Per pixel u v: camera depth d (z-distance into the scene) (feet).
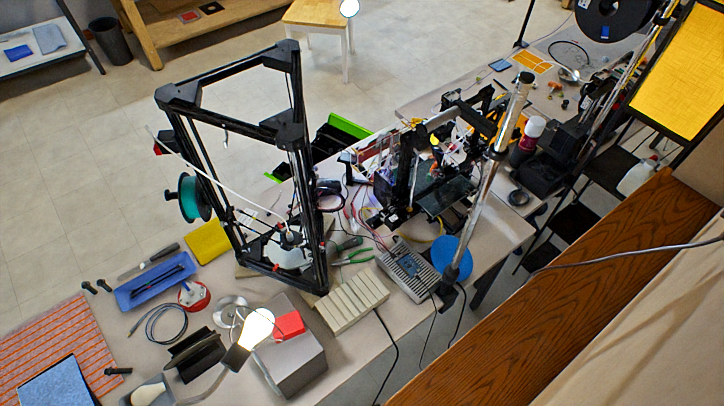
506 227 4.993
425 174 5.131
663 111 4.000
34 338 4.100
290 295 4.430
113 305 4.329
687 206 3.675
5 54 9.538
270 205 5.123
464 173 5.363
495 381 2.778
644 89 4.040
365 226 4.772
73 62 10.742
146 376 3.923
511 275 7.356
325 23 9.145
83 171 8.591
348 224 4.978
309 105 9.922
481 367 2.830
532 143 5.159
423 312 4.344
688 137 3.936
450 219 5.048
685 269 2.236
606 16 3.766
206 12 11.032
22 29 10.143
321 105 9.930
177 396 3.825
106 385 3.857
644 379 1.093
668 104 3.933
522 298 3.132
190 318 4.262
